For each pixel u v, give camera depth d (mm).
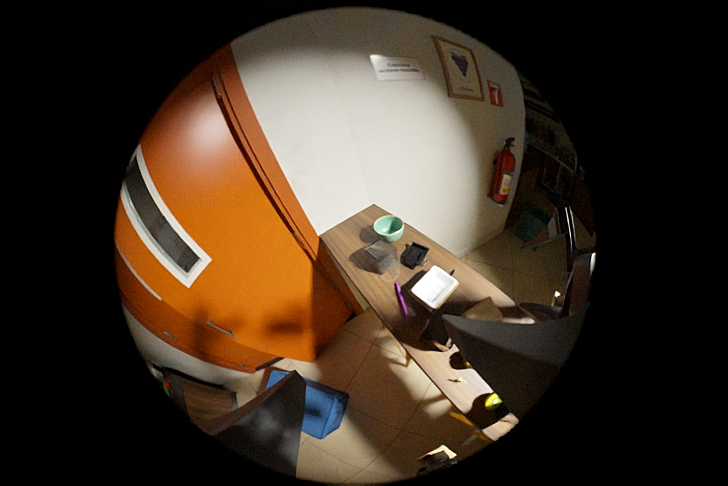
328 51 309
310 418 676
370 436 676
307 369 1213
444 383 269
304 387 57
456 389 245
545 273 1018
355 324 1441
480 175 923
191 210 373
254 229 600
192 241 397
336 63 360
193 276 419
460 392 235
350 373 1128
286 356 950
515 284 1150
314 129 512
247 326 667
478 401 194
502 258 1395
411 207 949
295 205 637
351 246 677
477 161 835
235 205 507
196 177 351
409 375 1002
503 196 911
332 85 427
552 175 1565
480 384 226
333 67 371
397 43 299
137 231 185
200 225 415
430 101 537
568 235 72
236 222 530
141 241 210
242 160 467
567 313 58
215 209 448
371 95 489
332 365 1207
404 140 661
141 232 204
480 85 437
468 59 308
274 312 792
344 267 610
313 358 1229
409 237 626
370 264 588
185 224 365
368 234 700
